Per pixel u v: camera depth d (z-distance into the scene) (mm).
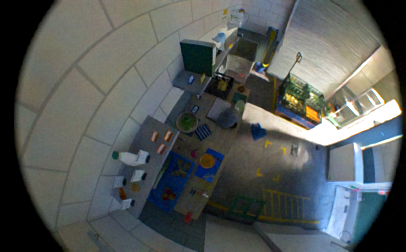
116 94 442
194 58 826
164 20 473
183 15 578
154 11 372
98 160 405
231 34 1881
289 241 677
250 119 2307
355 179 777
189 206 926
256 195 1657
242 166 1913
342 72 1361
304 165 1814
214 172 1087
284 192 1619
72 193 217
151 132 750
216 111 1381
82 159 299
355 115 1429
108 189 489
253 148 2050
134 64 474
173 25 565
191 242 638
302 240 645
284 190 1638
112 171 525
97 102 344
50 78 109
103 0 137
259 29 1960
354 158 973
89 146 340
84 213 260
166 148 705
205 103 1434
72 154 243
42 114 105
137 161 559
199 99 1455
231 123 1242
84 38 168
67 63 151
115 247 237
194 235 774
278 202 1541
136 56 458
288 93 2070
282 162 1896
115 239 292
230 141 1230
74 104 230
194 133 1261
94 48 226
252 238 913
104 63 304
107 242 233
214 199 1663
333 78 1670
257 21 1794
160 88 801
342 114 1843
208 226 1075
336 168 1398
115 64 362
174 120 1260
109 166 495
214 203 1629
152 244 431
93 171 369
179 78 962
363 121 1315
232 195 1687
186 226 909
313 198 1433
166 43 614
